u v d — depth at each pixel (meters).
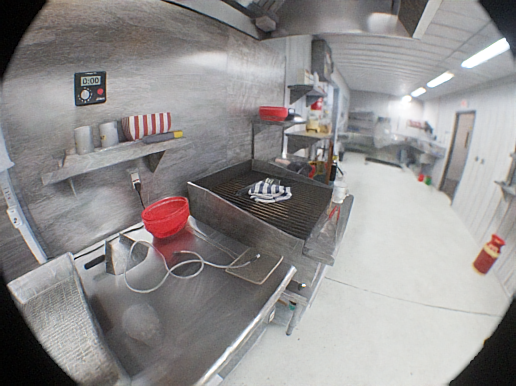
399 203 2.847
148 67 0.646
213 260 0.616
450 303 0.873
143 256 0.563
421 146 4.824
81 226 0.522
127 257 0.548
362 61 2.978
